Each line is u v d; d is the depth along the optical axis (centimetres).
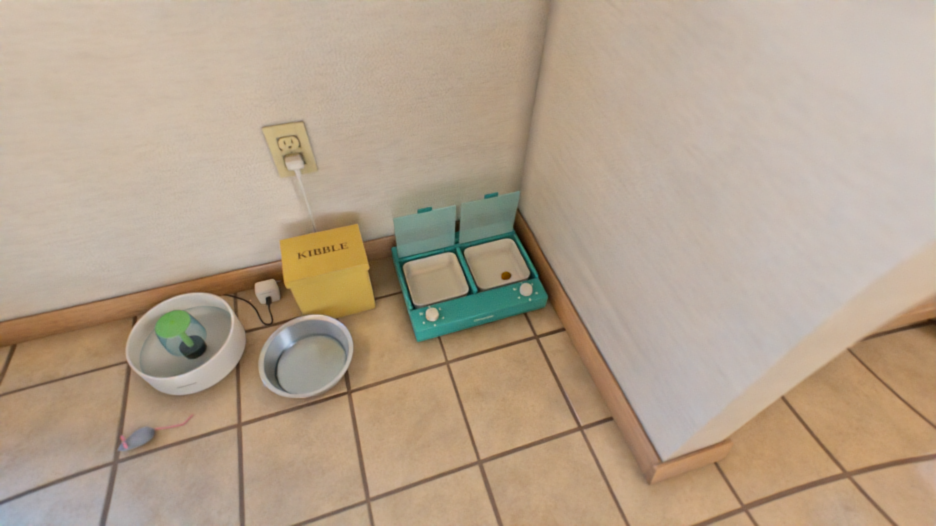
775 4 45.1
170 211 91.6
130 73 71.9
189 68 73.7
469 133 99.4
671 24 57.8
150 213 90.6
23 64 68.1
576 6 76.2
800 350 53.7
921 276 44.8
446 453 89.3
